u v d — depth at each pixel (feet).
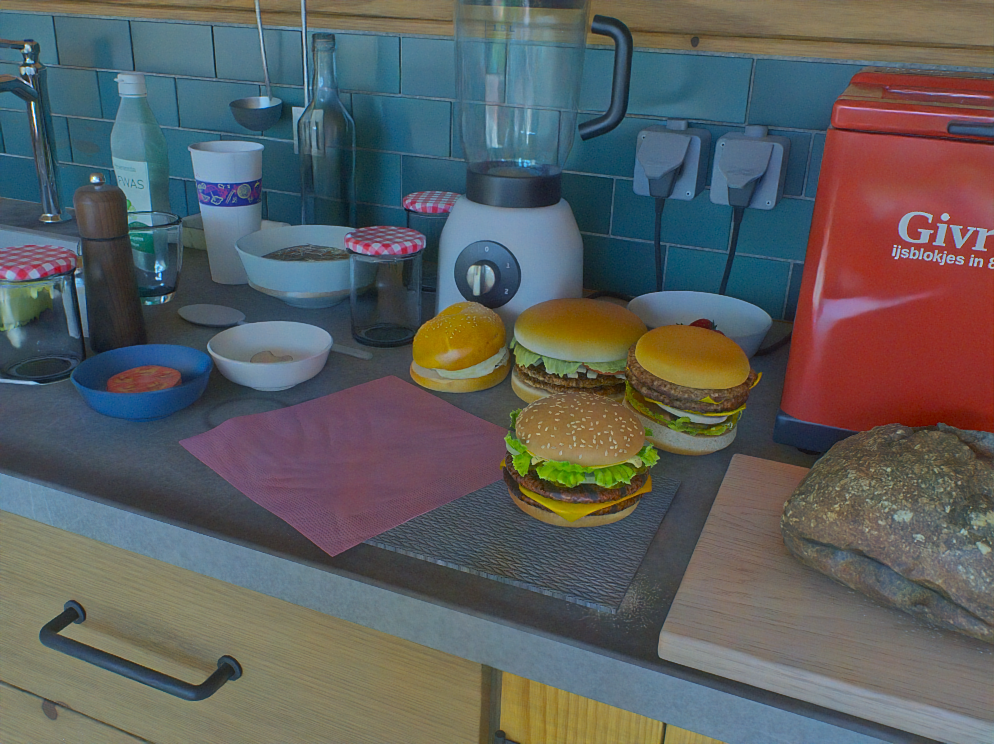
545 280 3.100
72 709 2.710
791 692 1.629
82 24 4.460
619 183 3.680
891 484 1.768
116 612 2.442
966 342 2.222
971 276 2.167
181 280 3.805
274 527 2.092
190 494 2.213
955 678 1.608
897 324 2.270
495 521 2.126
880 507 1.753
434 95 3.865
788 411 2.469
